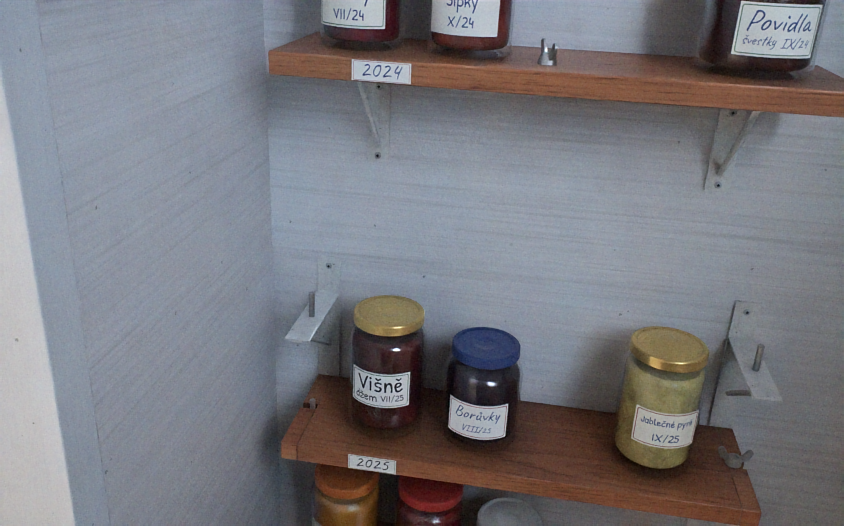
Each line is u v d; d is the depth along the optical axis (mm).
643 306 762
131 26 493
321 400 802
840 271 717
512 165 730
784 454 797
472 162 735
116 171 492
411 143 738
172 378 604
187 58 573
